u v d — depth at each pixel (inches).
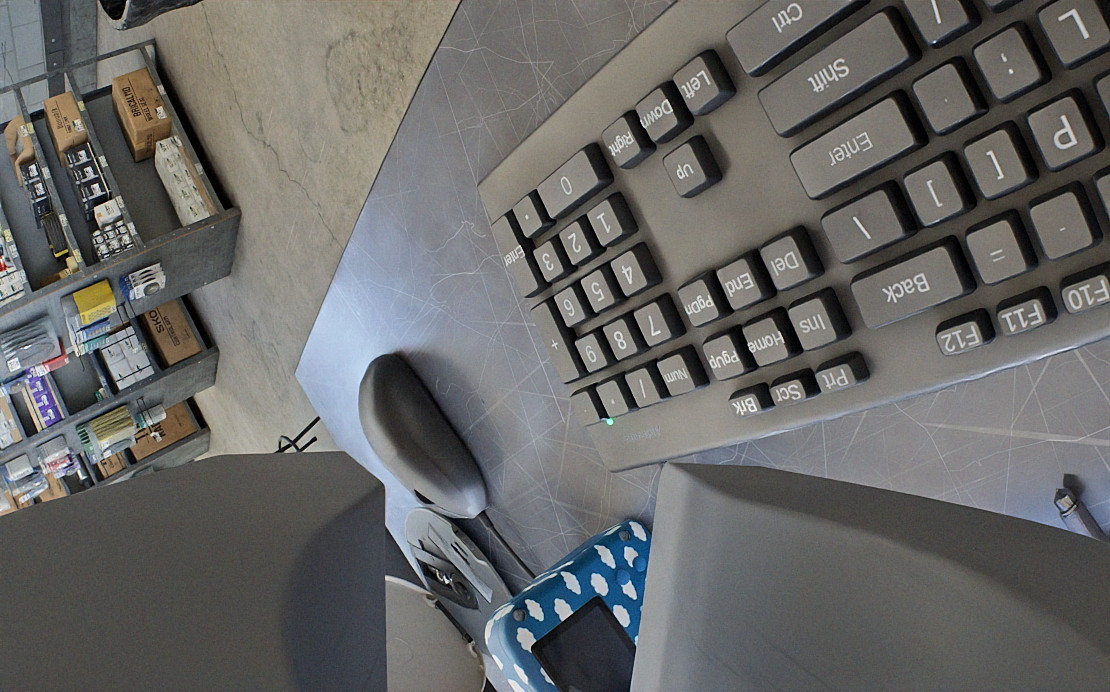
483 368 16.08
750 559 2.37
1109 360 6.83
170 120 138.04
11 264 113.93
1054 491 7.86
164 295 145.09
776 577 2.26
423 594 23.04
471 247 14.61
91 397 179.45
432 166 14.46
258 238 135.38
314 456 3.00
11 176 129.19
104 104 144.21
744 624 2.39
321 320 21.56
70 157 126.29
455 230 14.77
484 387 16.37
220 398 209.48
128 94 135.64
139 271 129.20
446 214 14.77
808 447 10.58
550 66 11.17
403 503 22.65
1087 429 7.29
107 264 121.90
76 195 129.05
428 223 15.37
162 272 131.34
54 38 168.07
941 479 9.09
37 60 171.86
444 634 22.28
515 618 12.39
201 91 130.87
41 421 161.08
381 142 91.40
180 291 148.32
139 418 188.69
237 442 215.42
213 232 136.63
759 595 2.33
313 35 93.29
